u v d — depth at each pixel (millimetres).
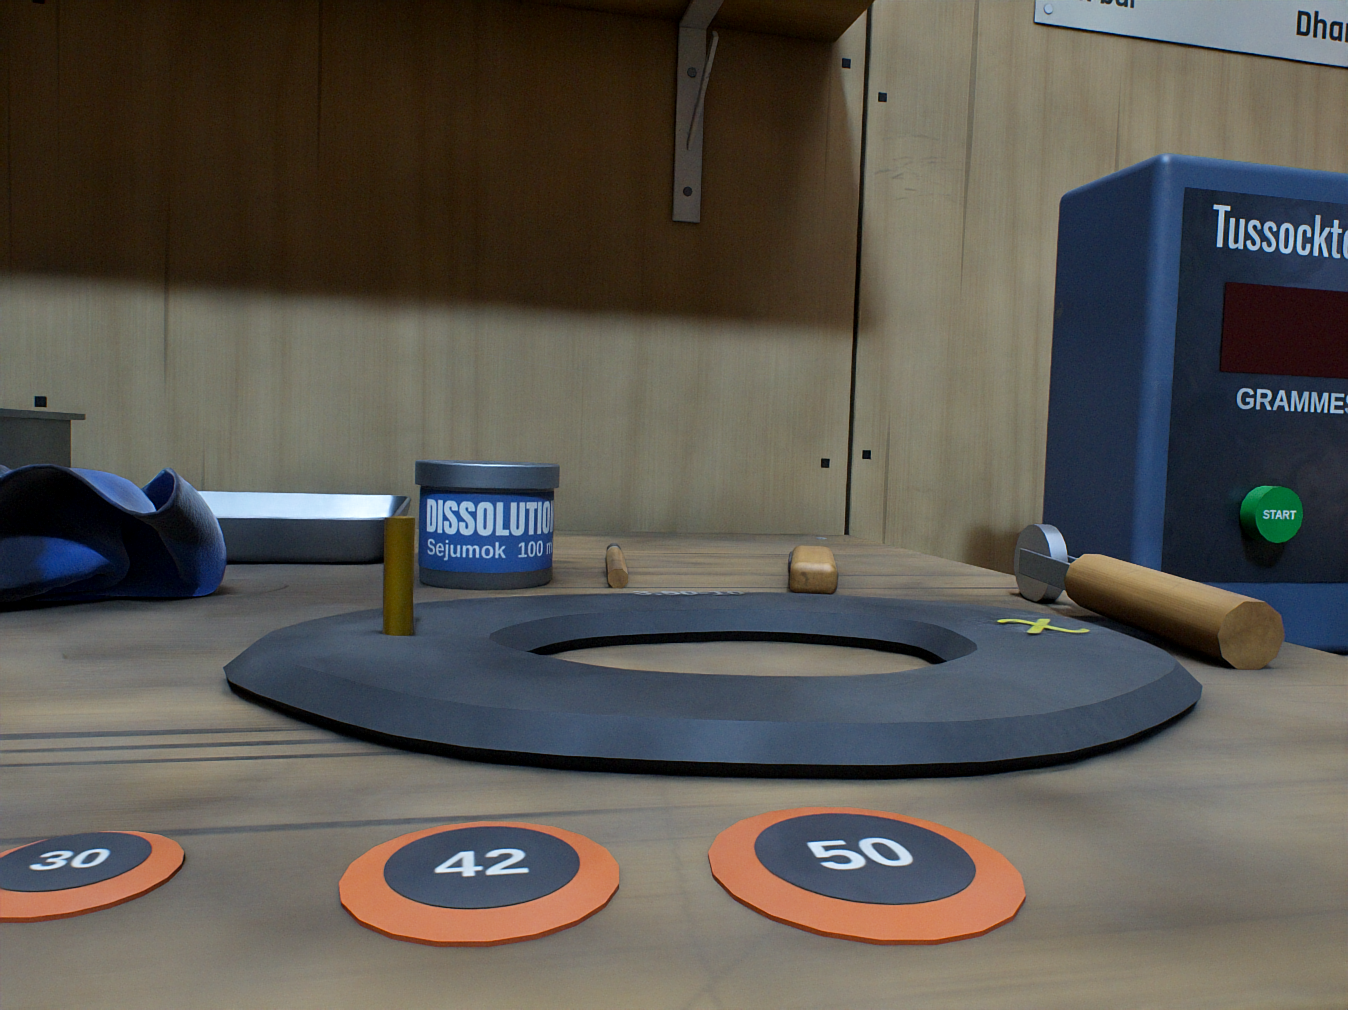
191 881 146
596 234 773
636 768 201
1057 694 232
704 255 793
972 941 136
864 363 829
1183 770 216
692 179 781
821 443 825
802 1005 119
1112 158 869
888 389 836
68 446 643
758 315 806
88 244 695
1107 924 143
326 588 429
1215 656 329
